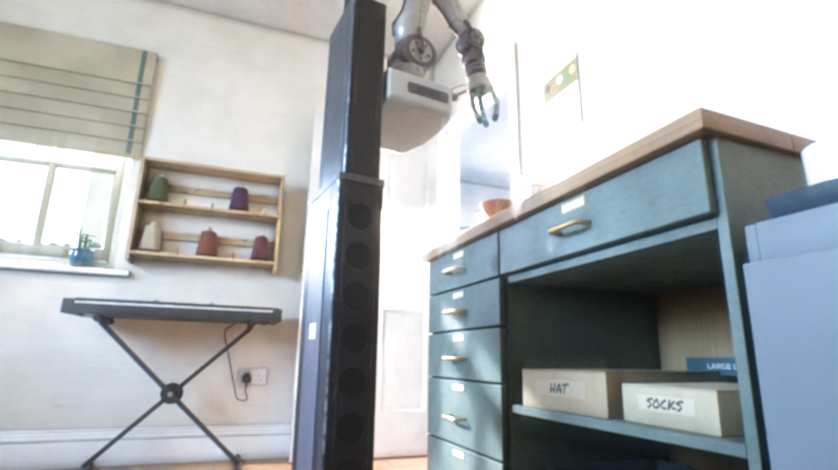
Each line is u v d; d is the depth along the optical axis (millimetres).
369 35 1080
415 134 1244
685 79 1404
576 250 950
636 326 1342
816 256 521
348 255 935
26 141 2425
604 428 857
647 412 810
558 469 1102
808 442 509
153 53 2729
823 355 505
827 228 530
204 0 2839
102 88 2594
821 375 505
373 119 1040
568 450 1178
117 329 2414
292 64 3082
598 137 1741
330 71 1183
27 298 2303
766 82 1174
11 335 2249
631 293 1361
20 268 2285
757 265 581
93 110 2565
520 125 2264
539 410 1041
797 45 1112
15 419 2187
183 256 2473
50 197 2538
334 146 1064
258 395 2590
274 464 2389
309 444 900
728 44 1282
